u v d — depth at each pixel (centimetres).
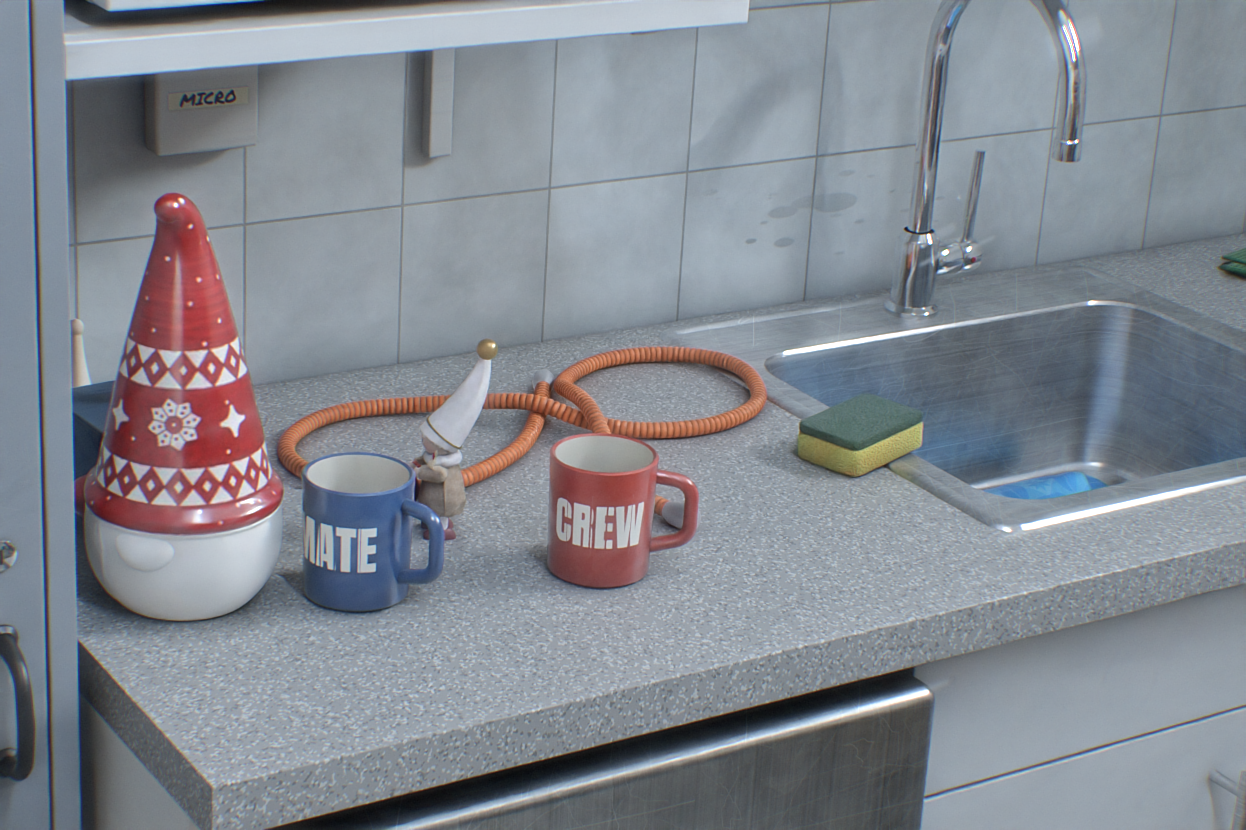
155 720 165.2
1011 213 263.8
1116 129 267.7
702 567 192.1
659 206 239.5
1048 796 206.9
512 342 235.8
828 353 239.9
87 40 163.0
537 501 202.0
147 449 173.5
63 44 154.4
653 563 192.3
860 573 192.7
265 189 216.8
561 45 227.7
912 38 248.9
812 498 205.7
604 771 175.7
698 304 245.9
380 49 174.3
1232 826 215.4
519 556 192.1
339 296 224.3
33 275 158.5
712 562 193.1
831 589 189.8
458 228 228.5
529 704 170.2
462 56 222.7
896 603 188.1
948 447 251.4
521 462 209.3
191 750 161.9
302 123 216.6
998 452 255.2
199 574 175.3
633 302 241.7
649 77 233.9
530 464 209.0
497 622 181.4
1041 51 258.4
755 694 179.9
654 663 176.8
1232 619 211.7
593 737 173.1
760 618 184.5
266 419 215.0
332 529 179.0
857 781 188.4
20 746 164.4
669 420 220.0
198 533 174.1
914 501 206.3
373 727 166.0
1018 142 261.0
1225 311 256.6
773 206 246.8
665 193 239.4
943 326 247.0
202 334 172.6
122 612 179.6
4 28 152.1
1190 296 260.5
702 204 242.1
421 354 230.9
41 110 155.1
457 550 192.5
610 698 172.8
